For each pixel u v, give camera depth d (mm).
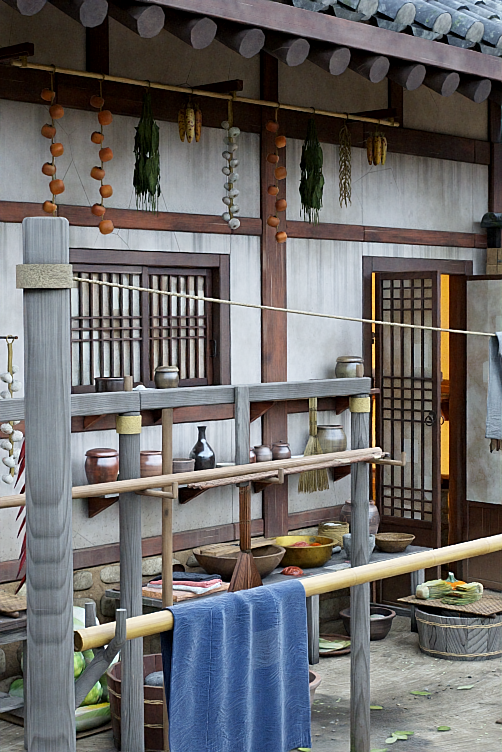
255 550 6775
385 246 7952
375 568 3031
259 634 2744
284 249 7256
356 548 4800
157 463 6358
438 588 7012
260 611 2741
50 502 2325
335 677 6464
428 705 5988
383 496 7878
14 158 5975
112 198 6398
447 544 9095
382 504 7896
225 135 6946
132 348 6554
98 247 6342
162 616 2555
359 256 7776
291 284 7349
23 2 4507
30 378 2324
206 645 2631
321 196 6918
